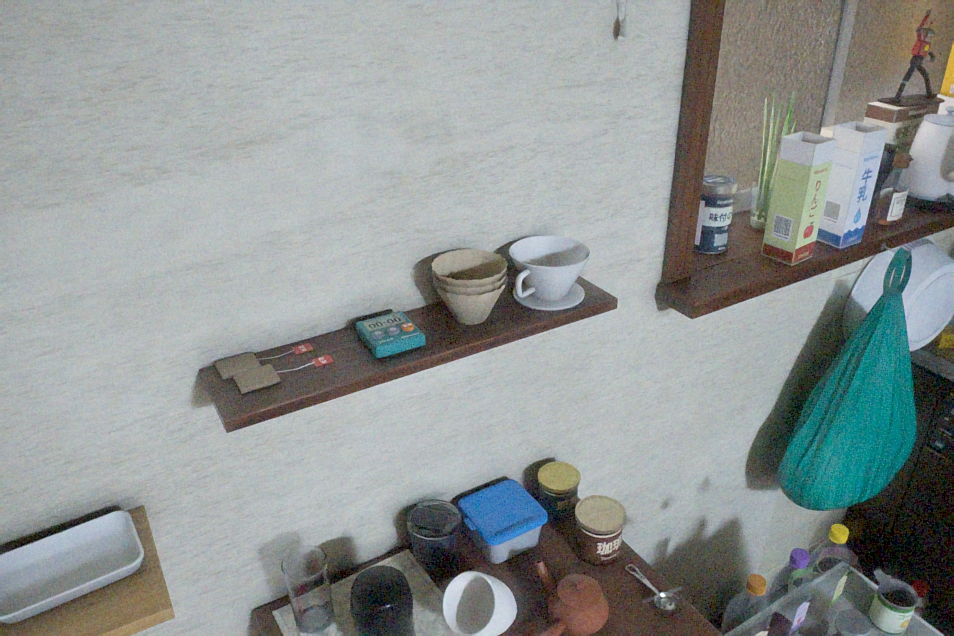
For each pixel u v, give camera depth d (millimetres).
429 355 950
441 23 907
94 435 896
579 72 1044
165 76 771
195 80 789
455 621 1064
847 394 1537
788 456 1621
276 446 1044
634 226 1231
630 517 1602
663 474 1598
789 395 1743
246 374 905
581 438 1396
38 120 727
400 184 972
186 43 768
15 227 756
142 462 945
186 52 772
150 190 812
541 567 1137
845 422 1559
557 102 1046
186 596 1071
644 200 1218
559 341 1253
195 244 864
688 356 1464
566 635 1095
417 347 968
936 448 1902
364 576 1024
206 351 928
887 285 1491
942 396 1858
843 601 1414
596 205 1167
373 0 851
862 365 1520
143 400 911
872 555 2174
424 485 1231
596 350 1312
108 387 880
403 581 1018
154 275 854
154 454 949
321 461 1097
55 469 888
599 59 1052
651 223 1249
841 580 1329
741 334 1529
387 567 1040
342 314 1009
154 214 825
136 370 890
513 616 1068
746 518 1896
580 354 1295
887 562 2027
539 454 1351
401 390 1119
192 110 800
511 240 1108
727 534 1878
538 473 1307
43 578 852
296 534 1131
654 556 1729
